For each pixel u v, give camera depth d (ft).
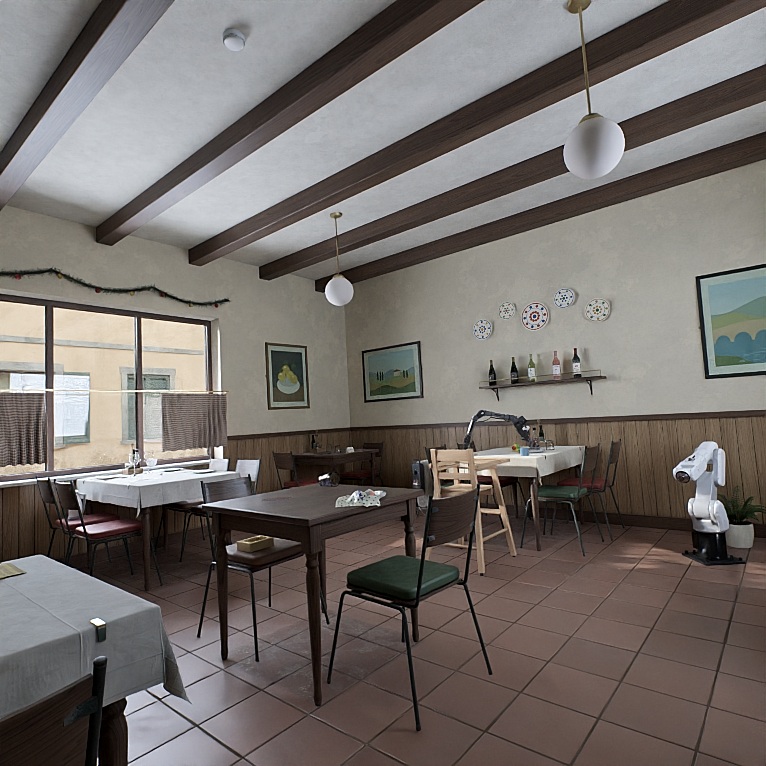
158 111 9.705
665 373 14.455
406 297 20.777
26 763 1.906
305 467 20.422
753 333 13.099
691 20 7.482
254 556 8.202
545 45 8.513
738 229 13.401
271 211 14.190
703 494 11.431
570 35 8.314
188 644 8.421
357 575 6.903
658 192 14.693
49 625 3.203
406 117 10.350
